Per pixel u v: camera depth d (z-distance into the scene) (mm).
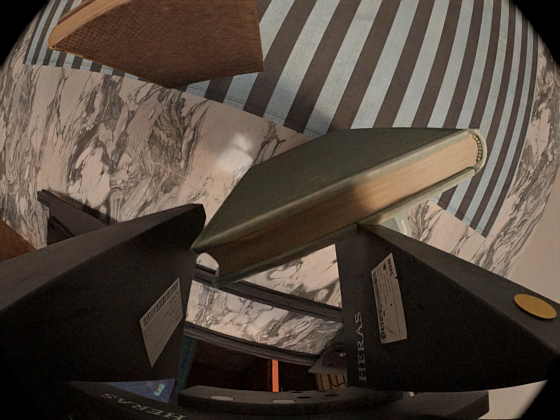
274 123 258
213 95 242
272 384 1037
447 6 186
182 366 868
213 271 317
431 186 75
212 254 82
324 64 233
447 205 299
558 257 246
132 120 246
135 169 268
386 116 255
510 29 178
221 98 244
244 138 263
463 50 213
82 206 282
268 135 263
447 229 315
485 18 182
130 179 273
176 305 66
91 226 266
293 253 79
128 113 242
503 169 279
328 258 322
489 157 272
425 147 67
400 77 236
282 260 80
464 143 68
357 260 73
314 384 1113
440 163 72
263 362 1257
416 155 68
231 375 1567
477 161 70
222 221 94
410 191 75
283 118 255
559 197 268
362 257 70
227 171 276
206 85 237
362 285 67
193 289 336
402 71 233
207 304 346
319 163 115
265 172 171
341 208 77
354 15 207
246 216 84
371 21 209
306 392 55
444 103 246
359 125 259
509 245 340
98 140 250
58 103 220
